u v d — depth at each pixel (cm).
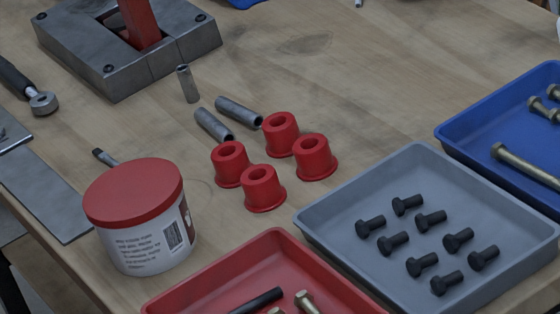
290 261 172.1
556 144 176.5
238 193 186.6
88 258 184.2
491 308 157.4
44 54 229.9
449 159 174.2
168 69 214.3
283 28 216.4
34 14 241.9
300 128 194.4
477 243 166.0
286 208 181.3
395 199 172.9
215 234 181.0
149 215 172.7
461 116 180.8
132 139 203.4
